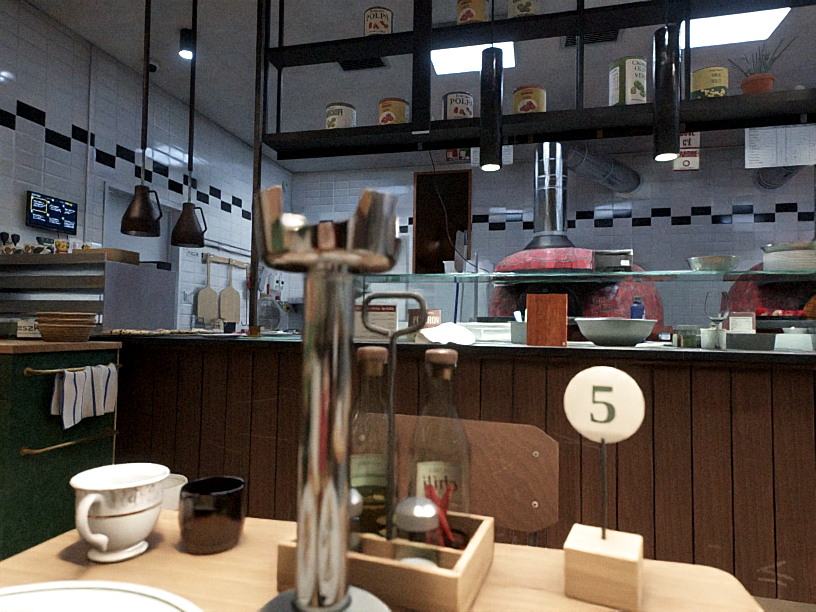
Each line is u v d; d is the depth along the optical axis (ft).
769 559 5.875
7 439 6.150
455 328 7.054
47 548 1.811
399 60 13.288
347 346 1.234
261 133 9.542
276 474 7.333
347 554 1.230
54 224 11.699
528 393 6.569
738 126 7.990
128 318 9.268
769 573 5.869
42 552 1.780
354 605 1.235
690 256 19.239
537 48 12.632
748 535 5.933
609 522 6.275
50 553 1.773
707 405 6.085
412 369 6.934
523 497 2.978
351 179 22.546
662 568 1.731
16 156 11.044
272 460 7.354
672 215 19.448
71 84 12.321
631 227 19.764
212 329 11.336
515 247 20.752
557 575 1.663
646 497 6.195
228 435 7.531
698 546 6.042
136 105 14.274
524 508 2.963
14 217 11.001
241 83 14.717
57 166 11.962
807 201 18.449
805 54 12.820
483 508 3.057
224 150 18.232
